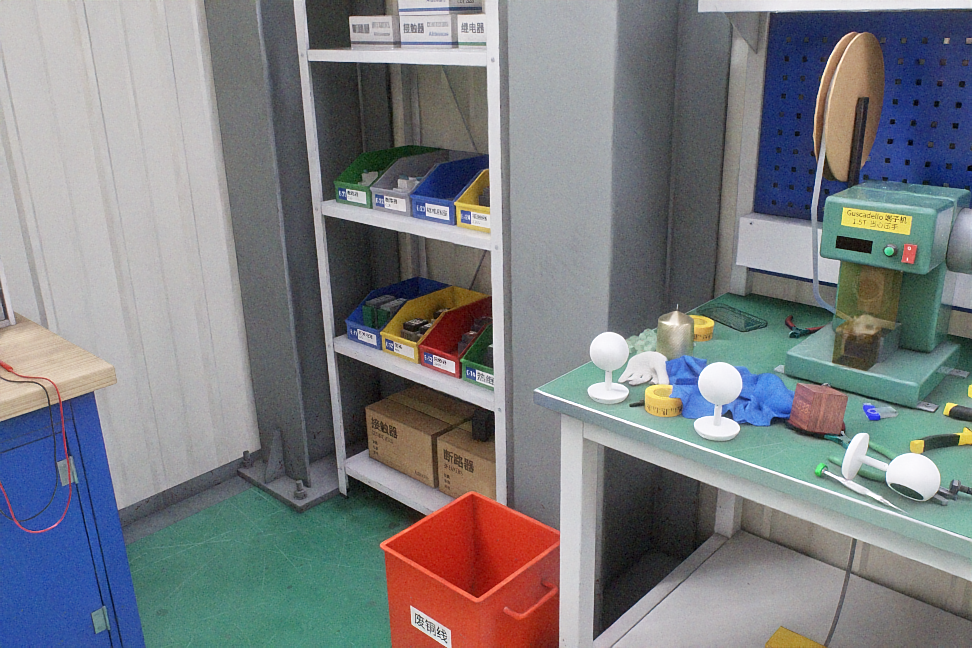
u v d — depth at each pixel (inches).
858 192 57.92
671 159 79.80
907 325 59.74
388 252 112.19
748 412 54.93
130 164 94.96
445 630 68.55
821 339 62.59
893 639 70.73
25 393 61.91
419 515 104.08
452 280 107.98
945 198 56.00
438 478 100.91
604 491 74.19
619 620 74.22
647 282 81.46
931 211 52.92
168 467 106.88
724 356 65.11
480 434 96.33
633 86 72.69
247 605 88.91
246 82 93.77
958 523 43.63
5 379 63.97
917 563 76.65
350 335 101.03
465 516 78.85
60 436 65.89
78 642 70.78
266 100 92.22
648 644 70.99
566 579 65.46
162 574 94.19
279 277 99.91
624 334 80.43
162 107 96.23
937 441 50.71
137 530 102.36
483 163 93.74
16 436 63.42
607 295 67.90
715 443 52.28
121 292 97.15
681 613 74.51
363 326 98.44
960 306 63.67
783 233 71.57
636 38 71.49
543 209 69.98
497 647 67.99
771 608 74.80
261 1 94.57
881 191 58.06
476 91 97.12
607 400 57.57
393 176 92.90
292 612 87.71
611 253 66.84
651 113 75.63
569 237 68.93
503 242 77.68
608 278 67.41
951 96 62.72
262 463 115.01
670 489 90.88
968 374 60.71
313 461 114.94
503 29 71.67
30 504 65.30
